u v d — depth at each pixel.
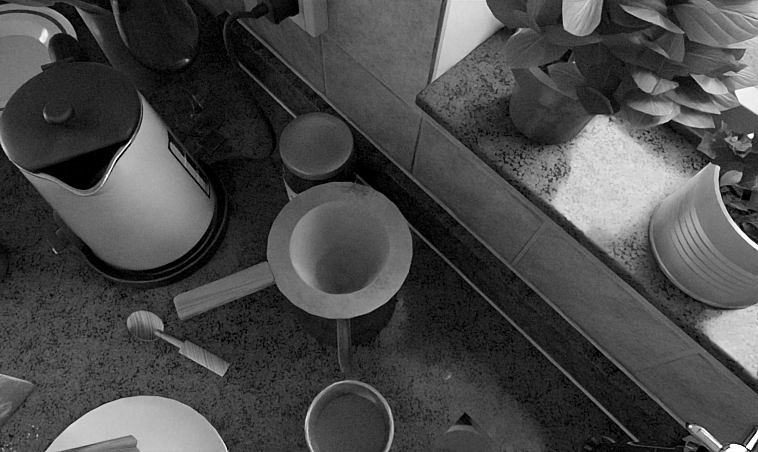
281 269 0.460
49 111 0.419
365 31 0.475
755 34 0.253
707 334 0.361
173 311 0.599
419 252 0.633
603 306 0.470
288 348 0.583
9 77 0.740
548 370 0.577
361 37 0.487
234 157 0.678
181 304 0.439
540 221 0.458
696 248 0.342
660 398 0.498
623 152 0.421
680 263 0.360
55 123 0.419
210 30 0.729
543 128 0.399
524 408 0.561
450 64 0.454
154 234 0.534
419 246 0.636
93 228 0.501
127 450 0.511
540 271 0.516
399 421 0.553
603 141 0.425
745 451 0.348
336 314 0.444
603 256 0.387
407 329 0.594
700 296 0.366
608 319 0.477
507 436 0.549
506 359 0.582
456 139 0.477
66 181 0.570
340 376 0.571
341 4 0.477
